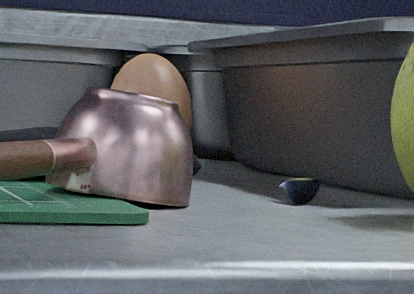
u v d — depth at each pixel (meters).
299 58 0.502
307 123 0.507
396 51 0.419
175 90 0.578
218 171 0.575
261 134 0.563
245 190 0.453
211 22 0.950
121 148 0.345
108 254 0.245
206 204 0.380
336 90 0.475
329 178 0.497
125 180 0.345
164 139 0.350
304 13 1.013
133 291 0.237
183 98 0.581
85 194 0.356
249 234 0.297
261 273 0.246
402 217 0.367
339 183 0.497
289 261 0.250
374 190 0.467
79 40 0.631
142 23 0.932
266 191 0.453
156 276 0.239
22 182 0.393
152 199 0.348
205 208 0.365
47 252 0.244
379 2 1.034
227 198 0.409
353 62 0.456
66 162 0.333
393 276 0.255
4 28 0.899
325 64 0.483
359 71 0.453
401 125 0.345
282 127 0.536
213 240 0.280
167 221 0.319
